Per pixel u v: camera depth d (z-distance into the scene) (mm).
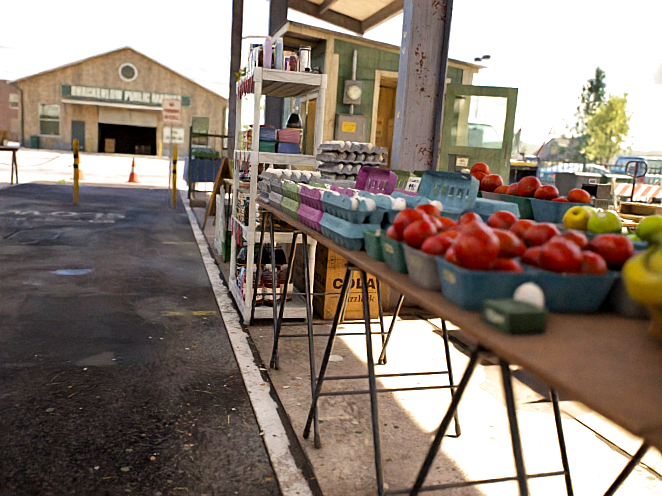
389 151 9921
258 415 2150
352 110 6973
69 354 2630
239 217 3687
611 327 938
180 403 2206
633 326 954
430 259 1080
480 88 7243
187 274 4444
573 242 1062
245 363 2667
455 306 1007
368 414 2223
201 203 9468
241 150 3638
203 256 5228
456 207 1704
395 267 1275
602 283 1000
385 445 1990
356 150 2784
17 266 4324
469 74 7405
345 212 1556
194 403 2214
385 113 9807
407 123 3594
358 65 6976
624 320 990
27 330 2916
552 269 978
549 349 800
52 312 3245
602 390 661
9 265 4339
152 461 1789
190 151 9329
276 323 2675
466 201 1664
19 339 2780
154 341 2881
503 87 7214
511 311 847
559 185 10651
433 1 3506
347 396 2377
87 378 2379
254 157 3106
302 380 2514
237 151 3676
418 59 3543
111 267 4509
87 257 4831
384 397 2392
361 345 3038
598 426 2253
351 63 6948
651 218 1275
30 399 2154
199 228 7021
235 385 2409
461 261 945
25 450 1803
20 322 3034
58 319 3127
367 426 2123
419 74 3561
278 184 2457
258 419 2119
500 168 7369
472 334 876
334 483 1738
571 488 1514
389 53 7061
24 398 2159
